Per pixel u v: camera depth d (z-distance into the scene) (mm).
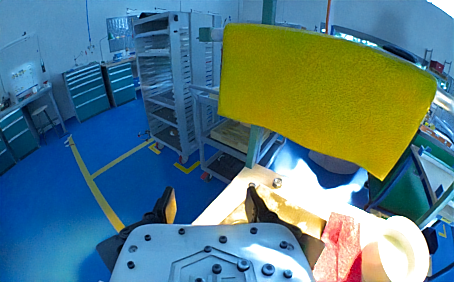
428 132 632
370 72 131
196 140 1712
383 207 1040
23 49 1238
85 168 1580
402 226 324
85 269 739
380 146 159
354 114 165
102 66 2494
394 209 966
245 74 230
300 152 1972
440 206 227
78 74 2085
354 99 158
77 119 2560
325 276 325
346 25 4076
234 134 1272
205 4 4381
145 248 69
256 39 191
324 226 448
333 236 417
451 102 72
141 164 1716
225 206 541
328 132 192
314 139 208
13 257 449
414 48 2779
